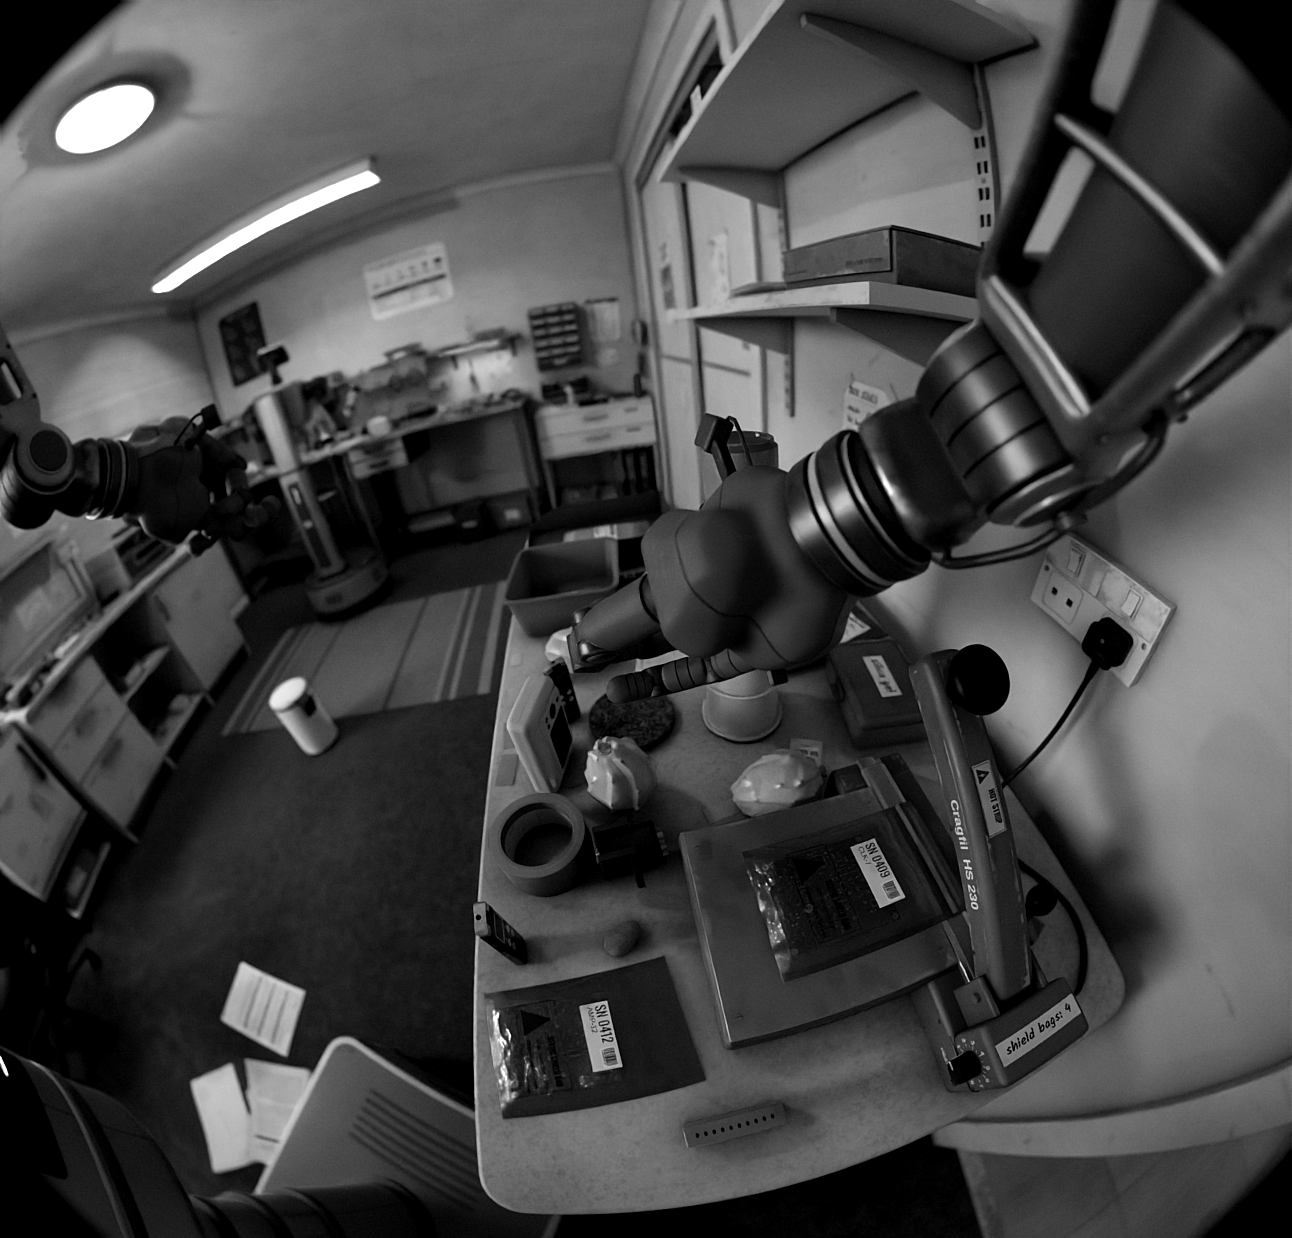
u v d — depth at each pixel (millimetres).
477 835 1255
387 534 2962
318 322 2304
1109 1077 194
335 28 342
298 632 2336
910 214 390
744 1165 195
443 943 978
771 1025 251
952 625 561
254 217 1204
